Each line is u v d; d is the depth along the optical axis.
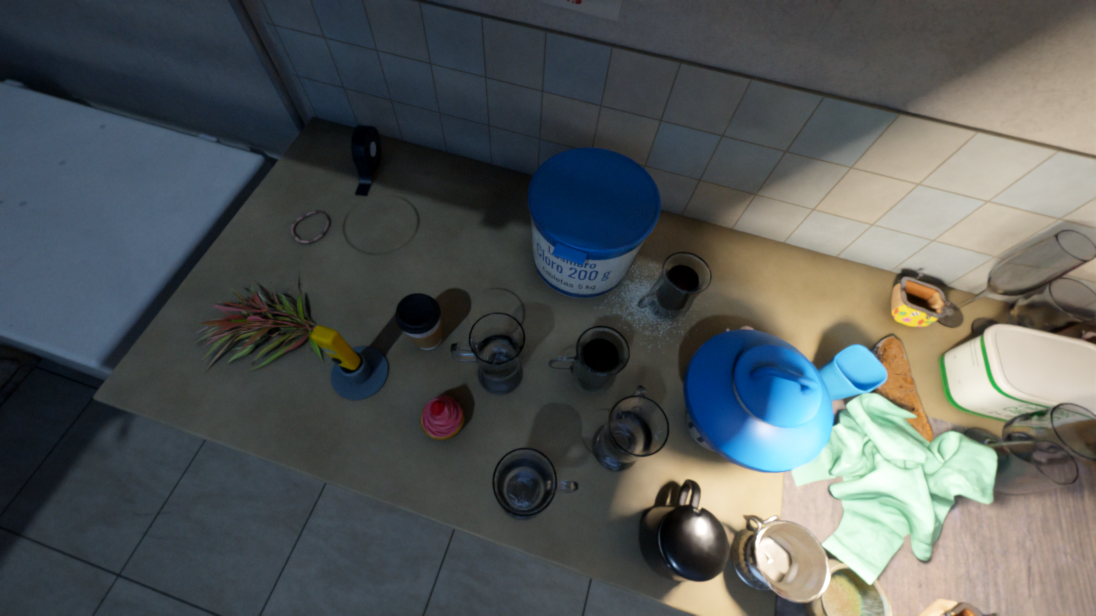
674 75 0.661
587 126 0.785
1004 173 0.637
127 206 0.920
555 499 0.656
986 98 0.573
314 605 1.335
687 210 0.883
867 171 0.698
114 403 0.694
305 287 0.796
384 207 0.881
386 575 1.376
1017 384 0.652
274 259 0.819
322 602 1.339
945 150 0.635
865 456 0.670
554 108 0.774
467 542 1.424
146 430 1.539
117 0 0.880
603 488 0.665
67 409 1.560
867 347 0.785
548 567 1.401
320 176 0.910
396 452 0.677
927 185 0.687
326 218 0.858
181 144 1.000
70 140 0.993
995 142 0.606
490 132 0.866
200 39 0.902
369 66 0.819
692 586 0.613
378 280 0.808
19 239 0.875
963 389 0.716
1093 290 0.757
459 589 1.366
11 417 1.541
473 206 0.890
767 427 0.533
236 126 1.116
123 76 1.083
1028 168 0.621
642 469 0.679
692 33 0.613
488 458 0.678
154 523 1.415
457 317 0.781
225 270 0.805
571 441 0.694
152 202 0.927
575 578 1.391
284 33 0.814
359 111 0.926
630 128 0.762
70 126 1.012
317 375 0.725
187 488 1.463
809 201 0.778
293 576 1.365
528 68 0.724
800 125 0.668
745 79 0.635
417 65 0.785
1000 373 0.657
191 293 0.782
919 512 0.589
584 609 1.356
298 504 1.454
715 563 0.529
